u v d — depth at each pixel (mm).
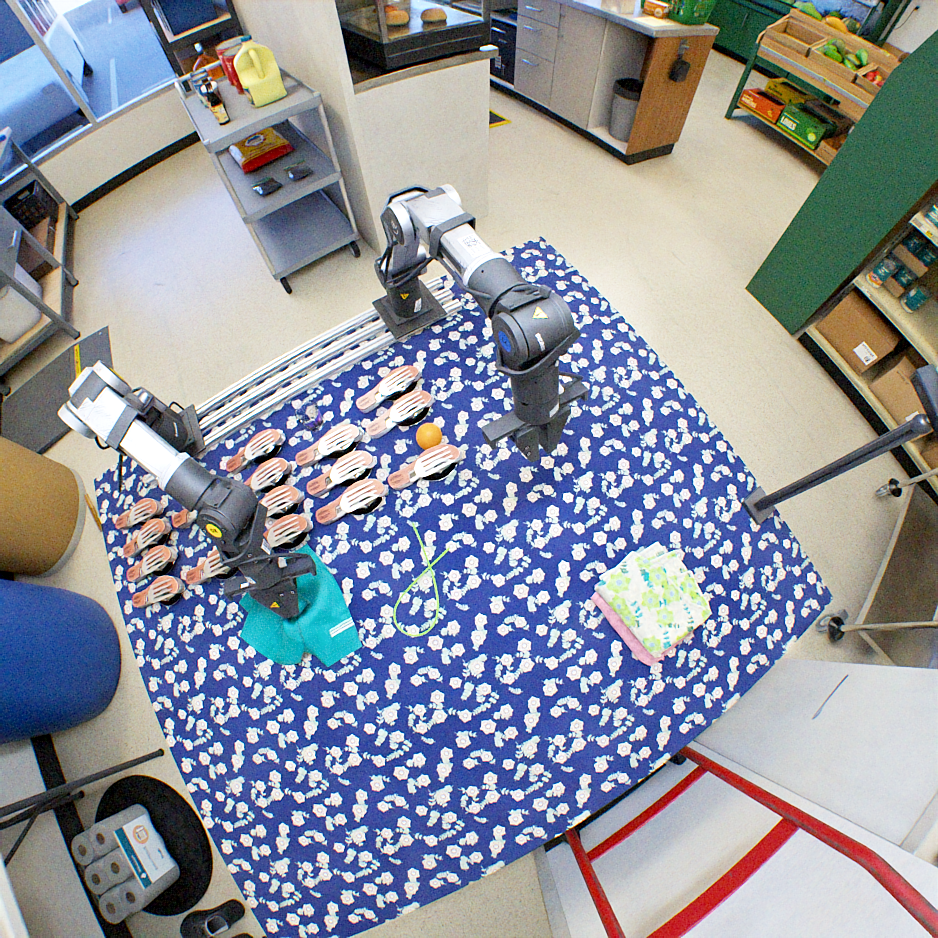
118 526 745
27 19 1361
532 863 1046
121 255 2187
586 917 653
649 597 642
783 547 719
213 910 935
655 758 593
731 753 959
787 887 447
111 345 1885
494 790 588
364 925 489
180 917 928
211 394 1727
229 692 649
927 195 1053
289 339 1816
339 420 844
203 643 682
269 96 1203
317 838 552
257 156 1552
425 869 533
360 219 1889
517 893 1004
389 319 902
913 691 631
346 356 876
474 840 554
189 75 1319
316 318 1854
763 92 2435
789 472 1521
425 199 486
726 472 781
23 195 2090
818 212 1307
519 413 520
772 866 505
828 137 2229
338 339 919
